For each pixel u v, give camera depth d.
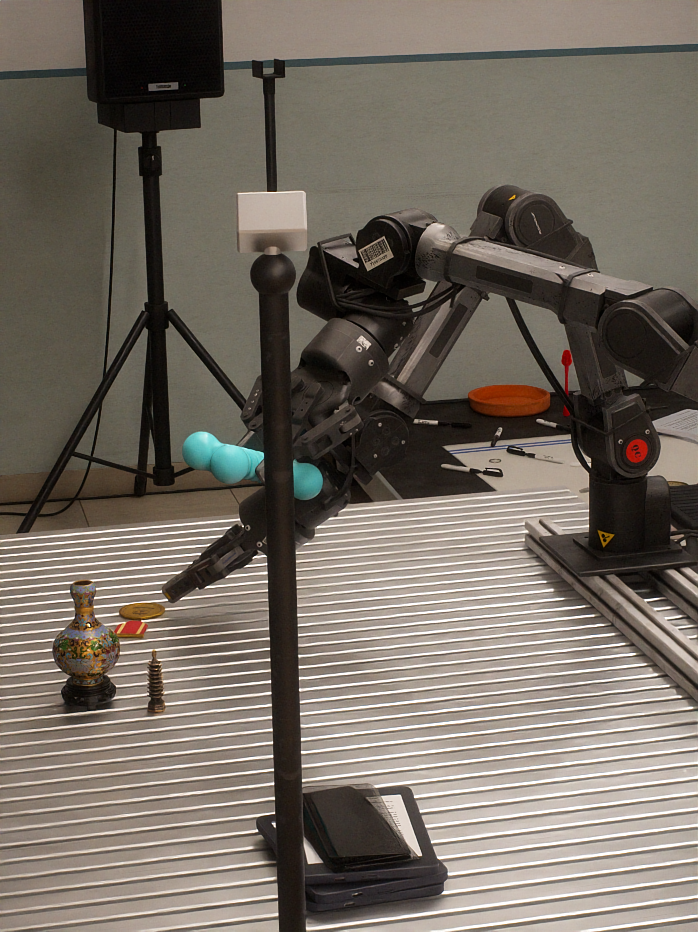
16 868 1.819
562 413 5.847
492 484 5.206
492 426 5.731
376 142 5.831
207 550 2.371
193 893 1.779
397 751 2.041
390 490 5.184
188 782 1.991
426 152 5.866
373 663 2.263
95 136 5.673
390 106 5.814
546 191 5.963
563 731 2.078
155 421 5.295
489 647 2.303
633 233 6.045
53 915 1.737
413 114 5.833
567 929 1.697
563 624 2.364
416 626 2.368
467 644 2.311
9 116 5.614
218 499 5.852
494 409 5.808
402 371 2.330
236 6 5.664
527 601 2.439
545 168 5.946
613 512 2.453
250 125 5.749
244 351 5.899
